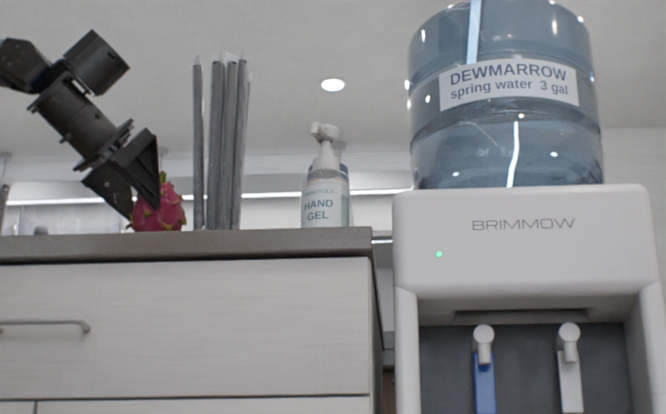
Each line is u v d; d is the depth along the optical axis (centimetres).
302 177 525.1
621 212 125.9
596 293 123.3
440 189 129.6
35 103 140.8
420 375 131.6
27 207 545.4
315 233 122.5
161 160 537.9
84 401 117.5
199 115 136.8
